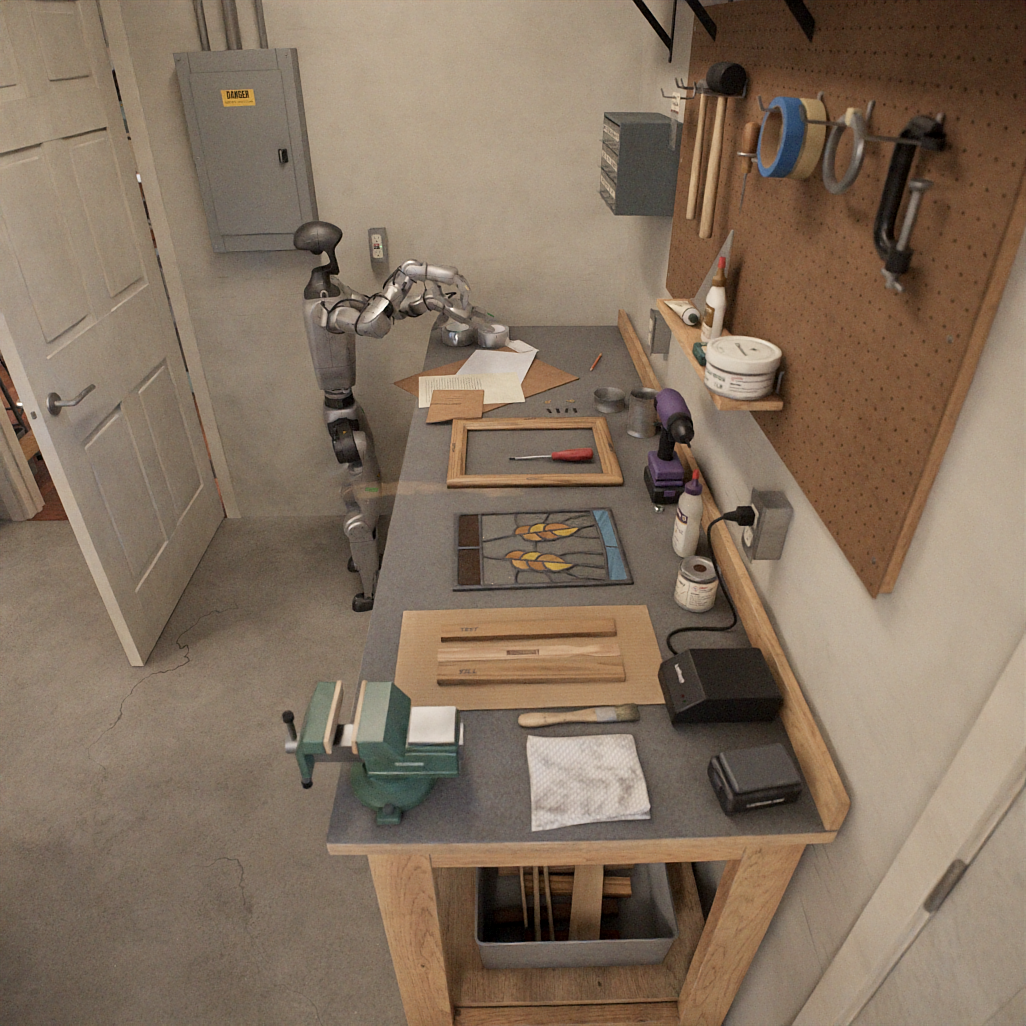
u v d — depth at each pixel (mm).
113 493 2175
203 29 2040
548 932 1462
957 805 671
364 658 1186
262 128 2162
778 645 1120
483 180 2344
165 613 2506
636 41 2119
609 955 1386
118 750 2070
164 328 2515
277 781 1989
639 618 1259
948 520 711
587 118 2241
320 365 2094
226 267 2489
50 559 2842
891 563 795
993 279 613
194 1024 1471
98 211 2079
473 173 2331
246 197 2276
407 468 1700
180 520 2649
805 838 926
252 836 1847
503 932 1482
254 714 2189
